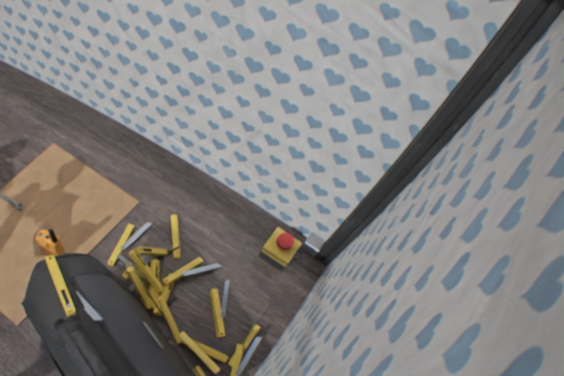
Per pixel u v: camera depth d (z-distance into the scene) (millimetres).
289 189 951
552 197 196
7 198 1079
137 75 956
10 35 1122
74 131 1164
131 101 1058
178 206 1080
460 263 286
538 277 175
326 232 984
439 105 541
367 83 602
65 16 919
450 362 218
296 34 613
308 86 686
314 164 834
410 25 475
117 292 764
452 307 258
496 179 298
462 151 445
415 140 587
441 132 546
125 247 1026
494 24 391
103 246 1043
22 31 1072
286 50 653
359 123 677
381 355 332
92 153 1137
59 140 1153
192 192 1094
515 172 266
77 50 1008
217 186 1101
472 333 213
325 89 668
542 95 274
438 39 463
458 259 294
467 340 214
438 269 324
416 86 545
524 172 250
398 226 559
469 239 293
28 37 1081
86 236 1048
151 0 734
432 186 499
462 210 343
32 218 1065
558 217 181
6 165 1127
